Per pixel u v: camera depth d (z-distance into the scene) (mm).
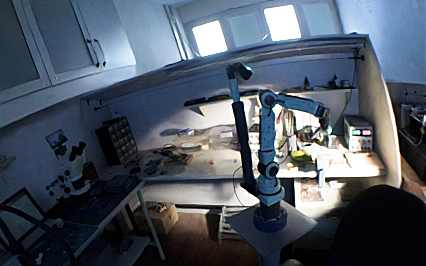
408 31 676
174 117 1864
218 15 3303
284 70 1211
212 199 2105
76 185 1380
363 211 510
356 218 538
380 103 674
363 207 509
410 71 871
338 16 2081
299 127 1350
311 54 1051
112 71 1807
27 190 1499
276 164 822
